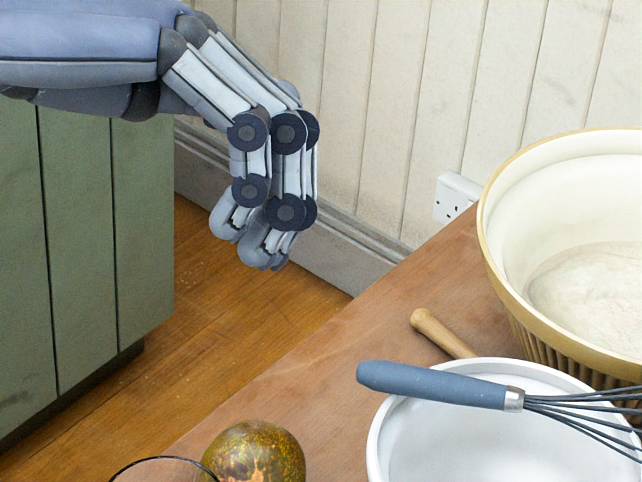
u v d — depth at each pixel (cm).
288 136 50.6
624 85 204.9
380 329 121.6
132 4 49.3
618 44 202.1
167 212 227.5
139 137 212.5
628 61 202.4
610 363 102.7
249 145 48.8
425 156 236.8
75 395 240.0
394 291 125.1
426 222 244.3
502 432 107.9
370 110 239.7
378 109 238.4
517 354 120.4
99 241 216.8
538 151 119.5
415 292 125.2
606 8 200.5
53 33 47.3
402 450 104.0
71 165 203.1
